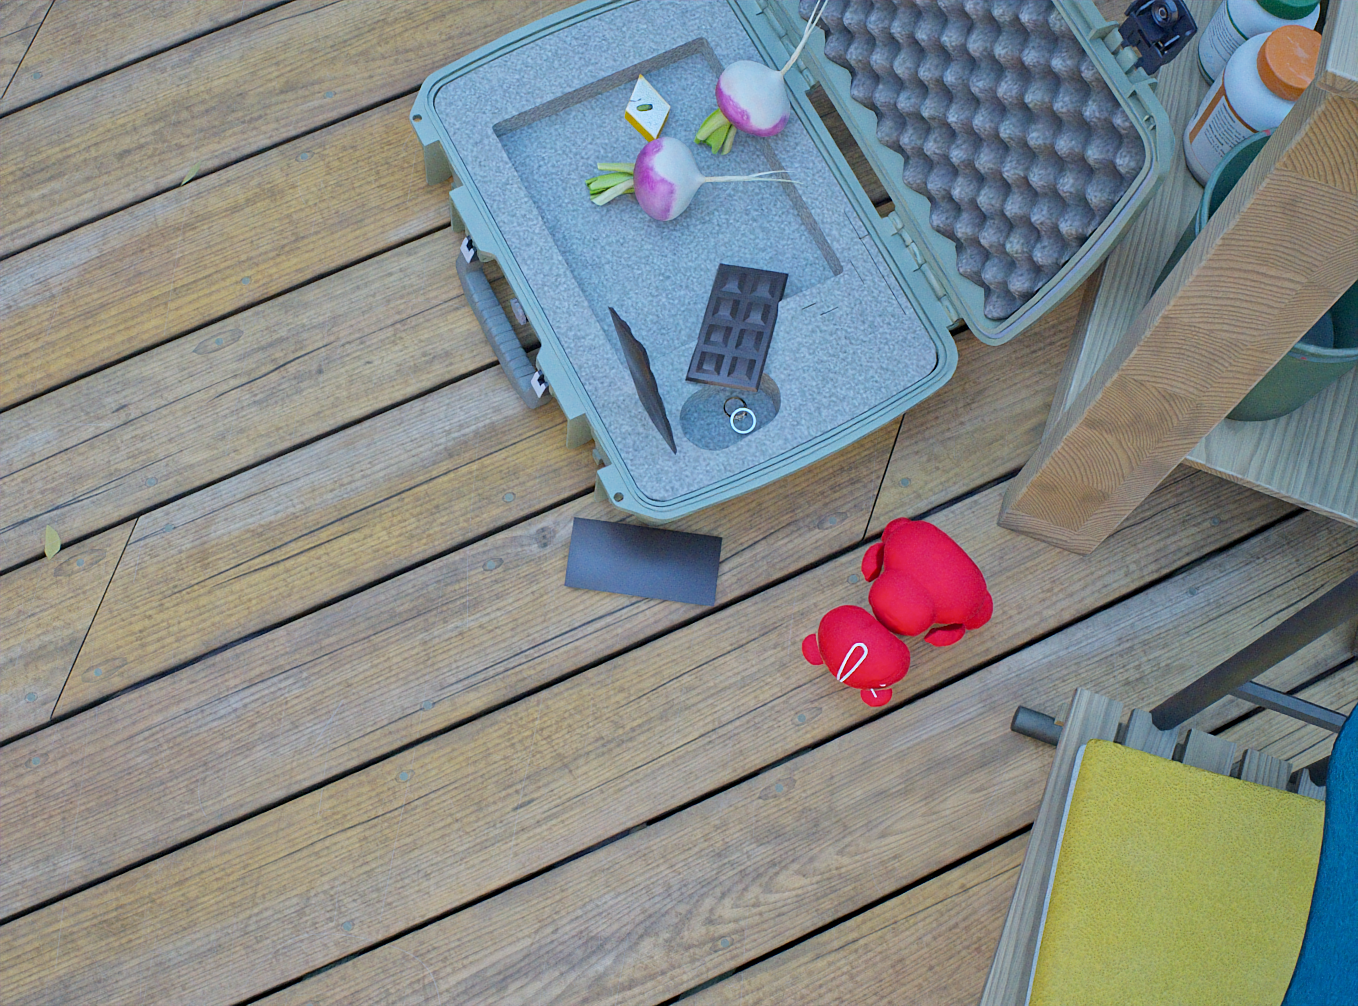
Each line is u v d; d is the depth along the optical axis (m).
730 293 1.746
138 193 1.851
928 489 1.773
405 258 1.834
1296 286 1.195
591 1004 1.626
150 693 1.702
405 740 1.694
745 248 1.784
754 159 1.813
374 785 1.681
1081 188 1.537
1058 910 1.435
